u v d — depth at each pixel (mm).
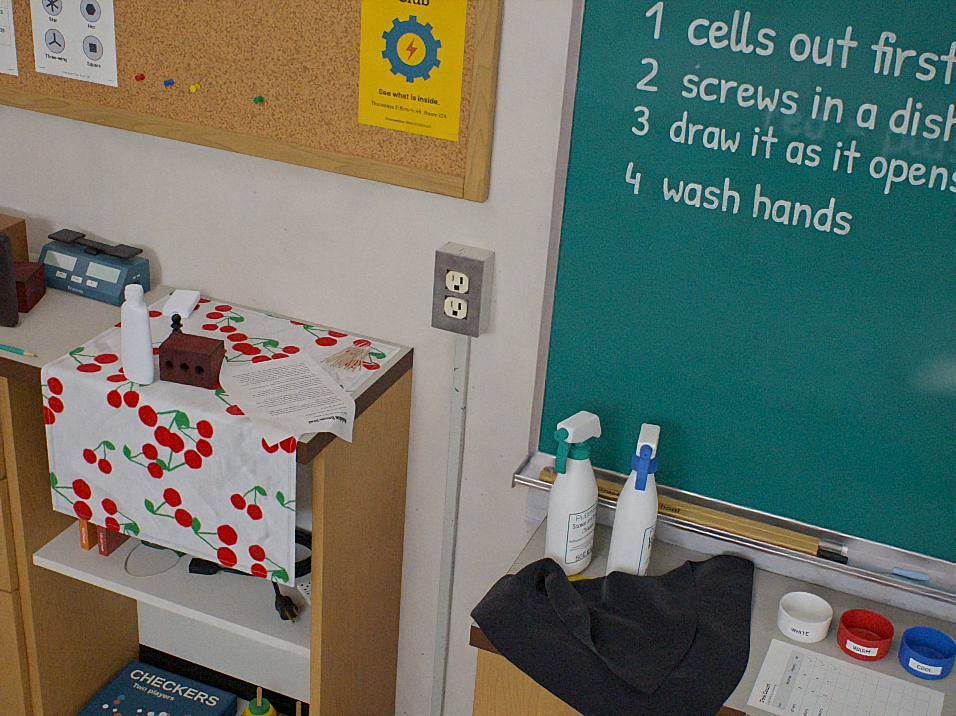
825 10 1473
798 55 1504
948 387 1590
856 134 1514
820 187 1555
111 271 1945
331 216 1857
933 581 1670
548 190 1709
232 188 1905
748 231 1612
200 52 1818
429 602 2073
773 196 1582
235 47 1792
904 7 1439
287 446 1631
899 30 1451
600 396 1787
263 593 1962
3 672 2102
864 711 1538
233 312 1953
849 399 1647
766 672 1590
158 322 1902
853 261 1575
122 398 1707
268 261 1932
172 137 1885
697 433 1751
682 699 1543
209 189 1922
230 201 1915
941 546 1677
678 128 1595
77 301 1951
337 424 1683
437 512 1994
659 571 1768
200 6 1788
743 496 1762
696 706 1539
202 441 1682
